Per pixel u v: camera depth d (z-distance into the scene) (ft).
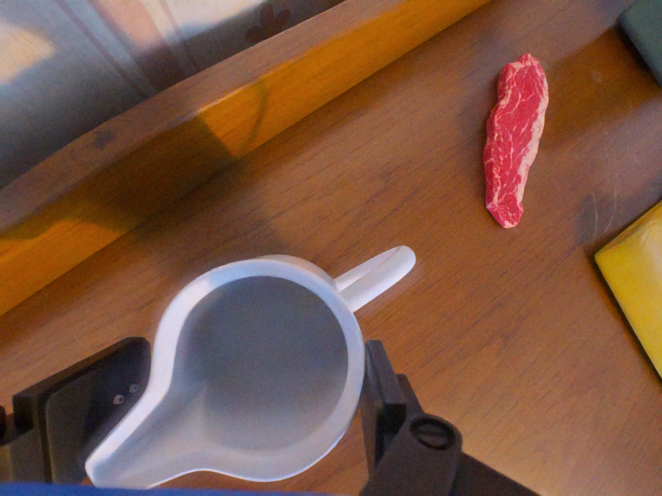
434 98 0.681
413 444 0.173
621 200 0.729
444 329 0.632
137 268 0.558
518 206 0.648
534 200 0.693
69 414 0.228
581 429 0.655
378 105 0.660
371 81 0.663
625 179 0.737
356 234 0.625
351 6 0.472
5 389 0.509
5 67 0.319
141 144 0.386
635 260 0.659
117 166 0.390
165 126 0.390
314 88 0.548
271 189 0.608
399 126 0.662
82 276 0.544
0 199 0.358
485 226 0.669
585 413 0.660
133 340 0.313
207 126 0.441
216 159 0.540
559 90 0.734
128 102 0.463
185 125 0.408
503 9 0.733
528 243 0.680
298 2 0.510
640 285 0.655
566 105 0.732
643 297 0.656
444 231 0.653
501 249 0.669
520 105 0.672
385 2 0.486
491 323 0.649
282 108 0.536
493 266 0.662
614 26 0.781
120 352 0.290
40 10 0.298
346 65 0.550
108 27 0.354
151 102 0.389
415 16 0.555
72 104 0.406
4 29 0.291
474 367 0.634
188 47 0.449
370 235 0.629
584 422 0.658
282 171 0.615
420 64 0.685
